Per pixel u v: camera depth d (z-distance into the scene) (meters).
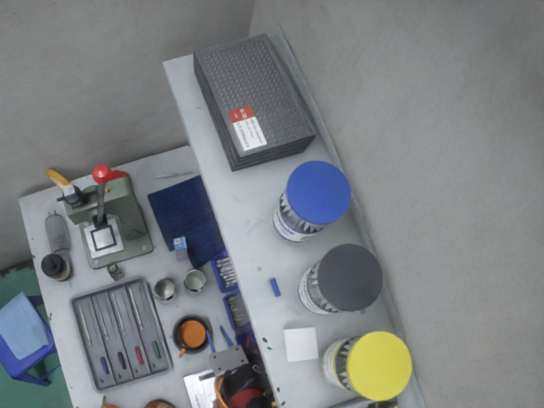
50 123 1.069
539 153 0.331
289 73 0.788
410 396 0.708
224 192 0.756
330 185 0.585
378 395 0.547
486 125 0.385
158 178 1.366
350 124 0.662
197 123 0.774
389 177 0.604
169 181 1.364
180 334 1.291
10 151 1.131
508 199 0.389
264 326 0.725
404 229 0.609
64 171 1.354
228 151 0.738
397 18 0.453
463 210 0.466
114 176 1.300
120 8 0.759
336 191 0.584
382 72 0.527
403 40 0.460
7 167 1.207
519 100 0.332
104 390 1.252
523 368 0.429
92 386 1.254
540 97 0.308
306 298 0.660
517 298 0.415
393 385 0.549
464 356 0.542
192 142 0.769
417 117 0.492
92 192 0.988
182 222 1.342
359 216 0.727
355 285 0.567
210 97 0.724
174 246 1.196
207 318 1.308
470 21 0.350
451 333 0.561
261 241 0.744
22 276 2.119
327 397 0.709
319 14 0.621
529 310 0.400
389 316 0.725
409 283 0.640
